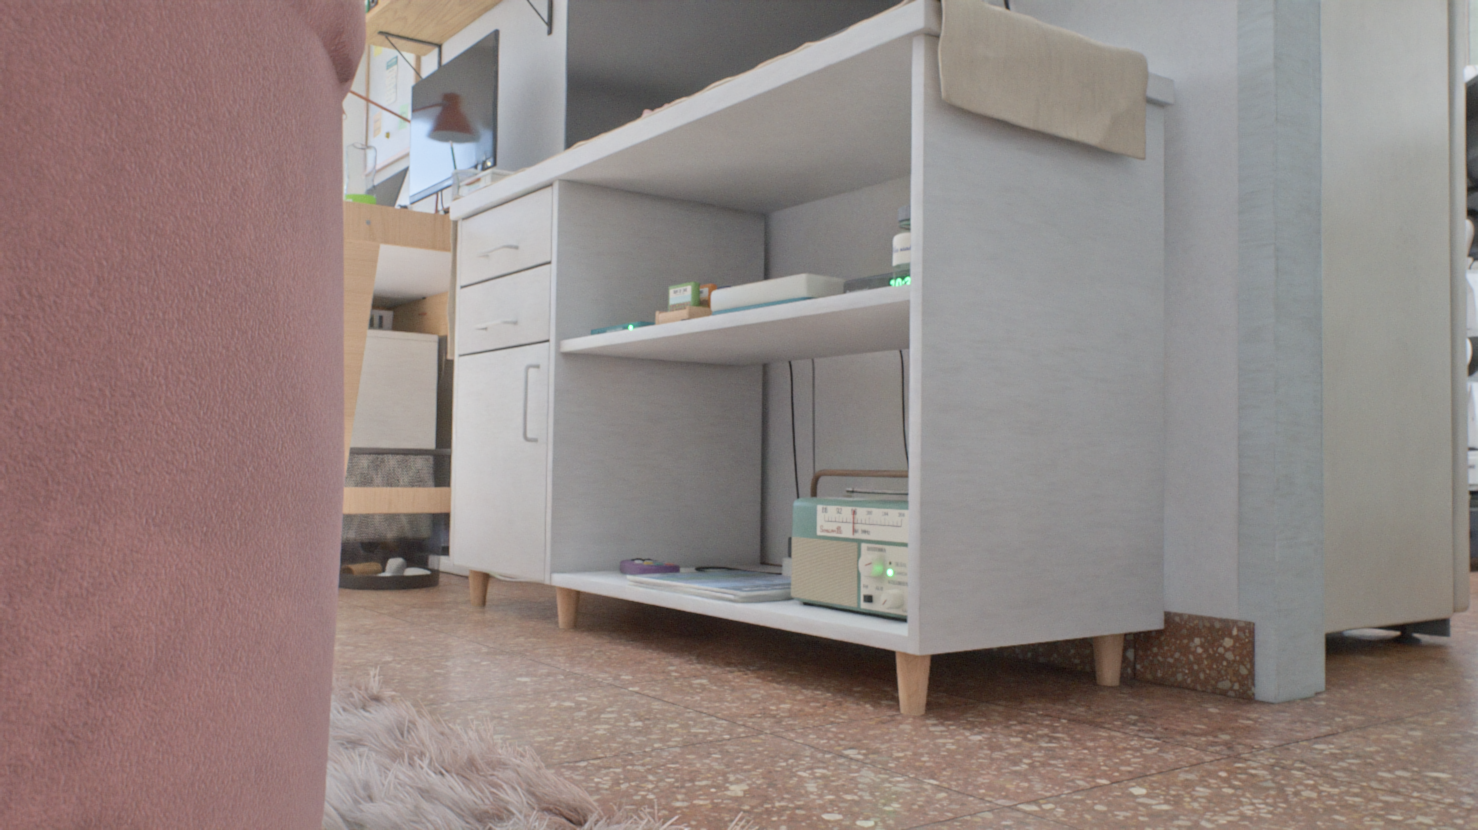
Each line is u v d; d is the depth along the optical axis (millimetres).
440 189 3060
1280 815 924
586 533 1952
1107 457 1426
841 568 1444
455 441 2240
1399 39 1842
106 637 196
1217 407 1455
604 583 1775
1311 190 1447
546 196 1968
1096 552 1409
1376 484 1768
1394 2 1836
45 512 185
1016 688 1449
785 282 1559
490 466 2108
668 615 2109
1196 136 1491
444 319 3203
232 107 230
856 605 1418
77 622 191
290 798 260
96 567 194
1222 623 1426
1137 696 1409
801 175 1890
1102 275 1428
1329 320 1703
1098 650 1483
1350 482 1725
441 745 943
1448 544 1895
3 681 179
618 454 1991
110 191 198
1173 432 1502
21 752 182
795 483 2111
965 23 1257
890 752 1112
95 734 195
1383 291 1794
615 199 1999
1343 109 1740
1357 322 1748
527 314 2010
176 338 212
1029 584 1340
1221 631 1427
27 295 183
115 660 198
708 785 987
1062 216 1389
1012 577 1324
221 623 225
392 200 2852
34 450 183
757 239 2169
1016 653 1678
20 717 182
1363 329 1757
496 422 2094
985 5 1286
